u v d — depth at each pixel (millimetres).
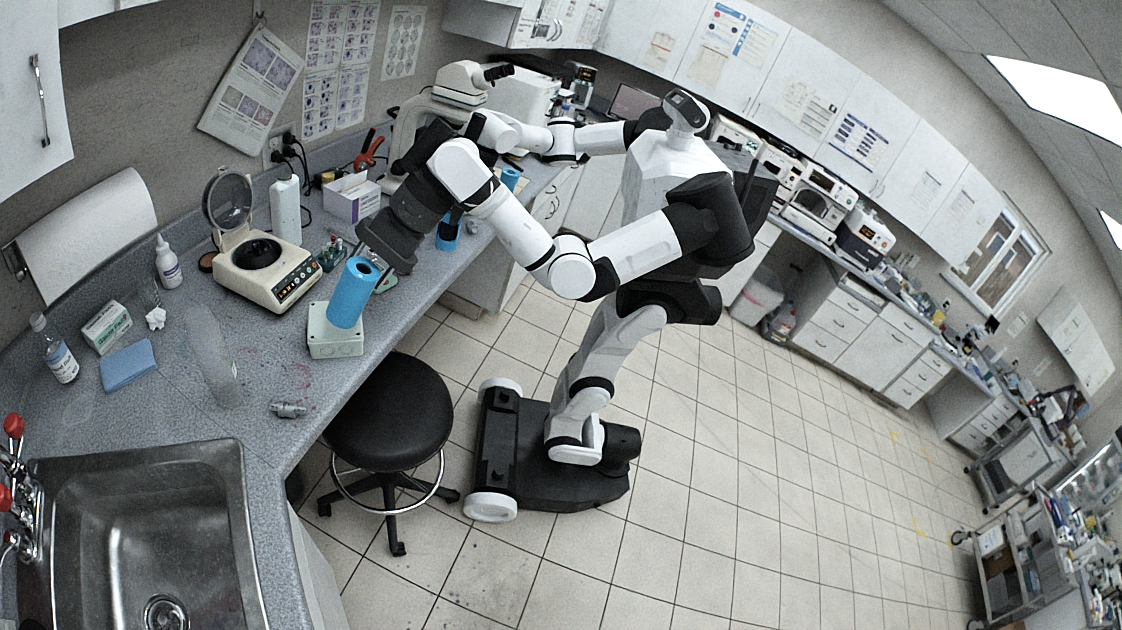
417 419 1032
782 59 2124
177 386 566
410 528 1365
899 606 1587
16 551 194
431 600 1201
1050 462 1857
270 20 684
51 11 125
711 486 1922
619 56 2459
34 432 345
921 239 2663
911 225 2388
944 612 1579
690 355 2632
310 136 1057
